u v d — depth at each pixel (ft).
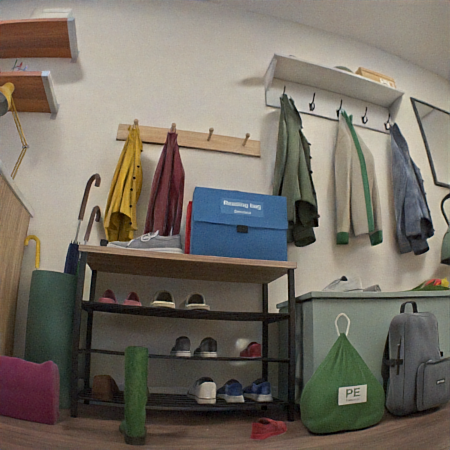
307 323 3.804
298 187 4.920
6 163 4.677
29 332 3.440
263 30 6.880
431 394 2.797
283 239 4.230
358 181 5.403
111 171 5.021
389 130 6.296
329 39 7.332
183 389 4.179
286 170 5.119
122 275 4.560
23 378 2.504
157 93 5.673
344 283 4.286
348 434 2.599
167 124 5.499
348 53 7.305
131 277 4.579
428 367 2.898
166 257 3.704
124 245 3.952
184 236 4.936
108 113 5.342
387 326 3.855
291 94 6.251
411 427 2.434
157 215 4.612
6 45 4.979
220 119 5.753
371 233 5.365
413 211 5.375
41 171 4.771
